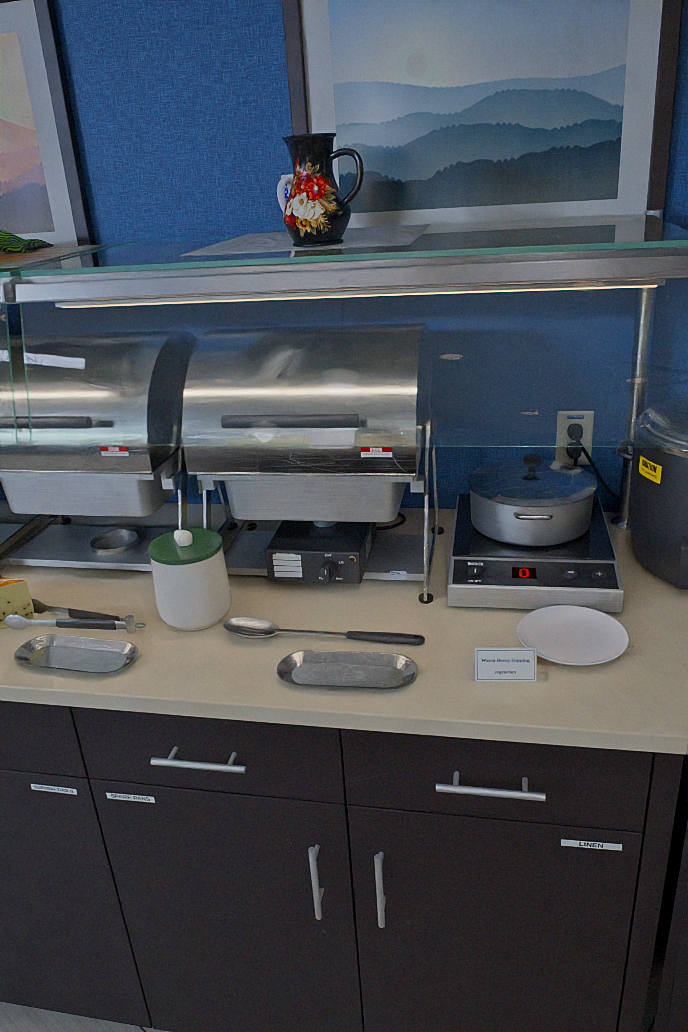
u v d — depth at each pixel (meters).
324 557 1.377
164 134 1.514
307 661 1.220
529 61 1.336
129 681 1.206
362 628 1.300
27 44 1.484
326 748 1.172
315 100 1.427
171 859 1.342
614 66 1.314
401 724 1.094
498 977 1.303
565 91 1.343
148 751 1.247
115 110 1.514
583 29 1.301
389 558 1.468
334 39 1.380
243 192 1.530
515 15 1.312
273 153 1.490
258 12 1.397
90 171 1.571
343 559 1.372
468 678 1.157
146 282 1.085
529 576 1.311
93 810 1.330
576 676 1.144
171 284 1.079
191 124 1.497
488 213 1.448
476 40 1.338
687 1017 1.188
